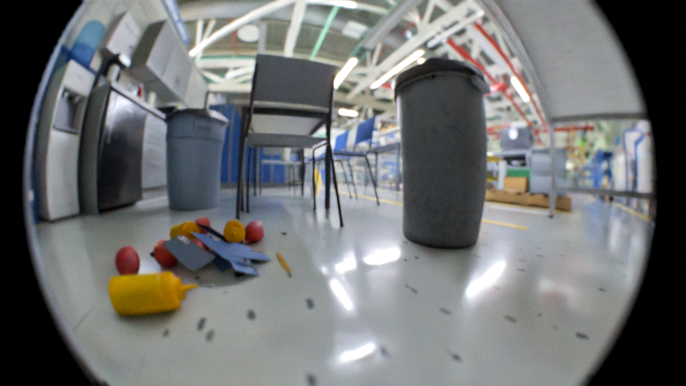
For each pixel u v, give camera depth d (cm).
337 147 222.6
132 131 77.5
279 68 67.6
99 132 42.9
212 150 109.4
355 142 181.3
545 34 16.3
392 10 204.4
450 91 44.8
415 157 55.9
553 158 64.1
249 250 45.2
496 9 17.7
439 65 43.2
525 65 31.1
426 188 53.0
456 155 46.6
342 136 214.2
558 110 49.1
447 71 43.4
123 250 19.2
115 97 48.1
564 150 75.9
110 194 57.3
